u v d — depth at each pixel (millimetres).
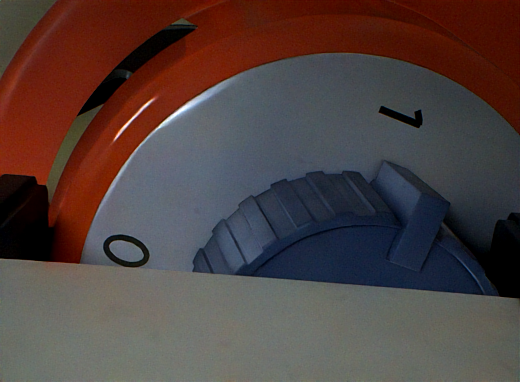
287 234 148
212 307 92
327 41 162
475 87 167
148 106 163
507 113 169
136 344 79
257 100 164
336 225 148
